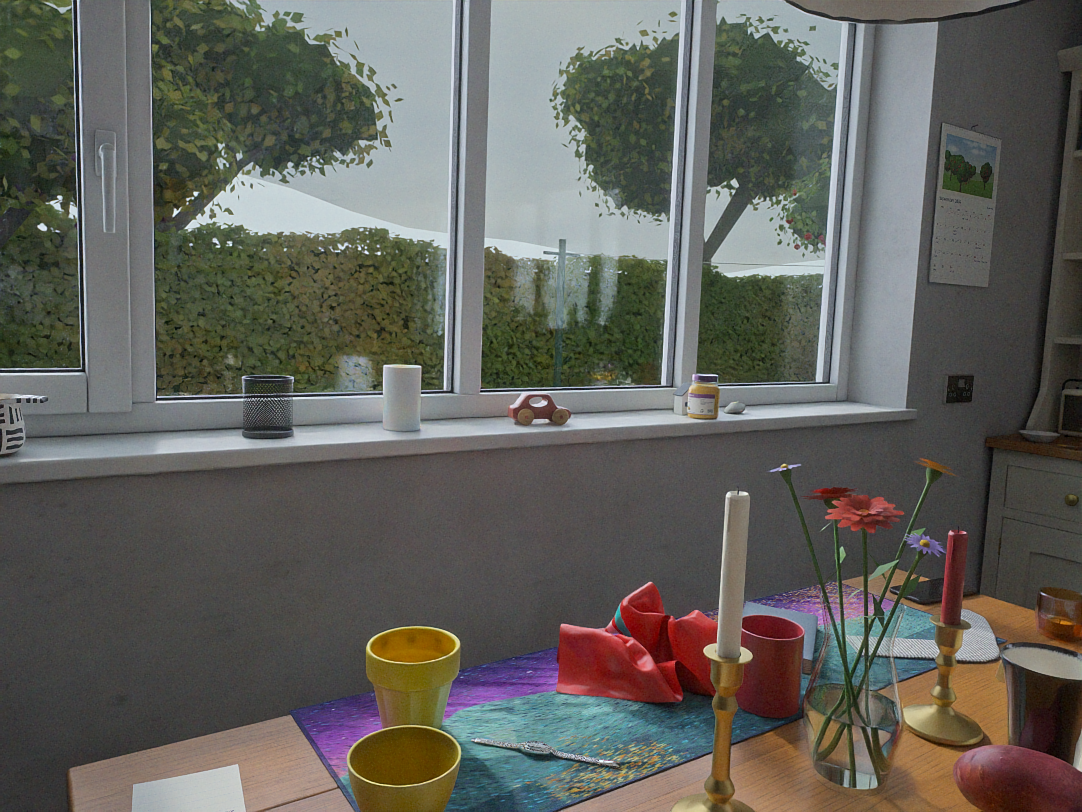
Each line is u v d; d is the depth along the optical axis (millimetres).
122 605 1163
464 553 1472
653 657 1062
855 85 2242
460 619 1482
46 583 1107
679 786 809
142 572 1173
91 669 1150
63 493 1106
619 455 1651
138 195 1280
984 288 2353
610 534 1661
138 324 1300
